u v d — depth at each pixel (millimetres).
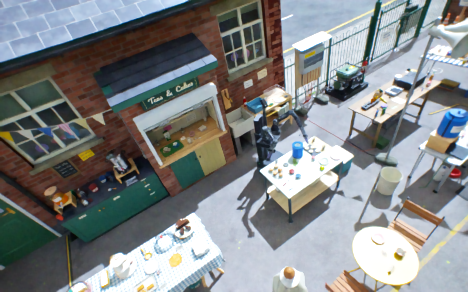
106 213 4175
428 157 4406
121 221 4444
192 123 4831
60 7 3015
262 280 3413
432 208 3727
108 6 3131
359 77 5995
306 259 3512
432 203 3783
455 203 3724
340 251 3509
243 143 5555
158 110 3531
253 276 3472
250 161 5112
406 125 5073
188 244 3196
